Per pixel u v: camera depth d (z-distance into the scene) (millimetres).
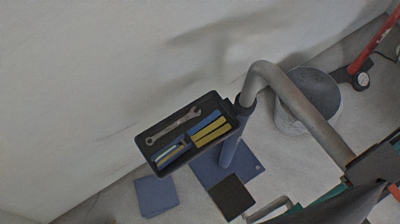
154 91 996
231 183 770
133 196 1418
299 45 1429
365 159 577
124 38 725
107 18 649
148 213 1384
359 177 573
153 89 983
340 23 1516
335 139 647
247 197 759
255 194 1428
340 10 1379
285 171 1468
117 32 697
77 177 1174
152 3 689
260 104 1587
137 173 1453
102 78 794
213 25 895
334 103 1374
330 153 653
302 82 1469
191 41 894
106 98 874
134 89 920
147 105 1043
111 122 996
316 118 663
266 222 468
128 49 764
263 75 718
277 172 1465
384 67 1673
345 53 1700
